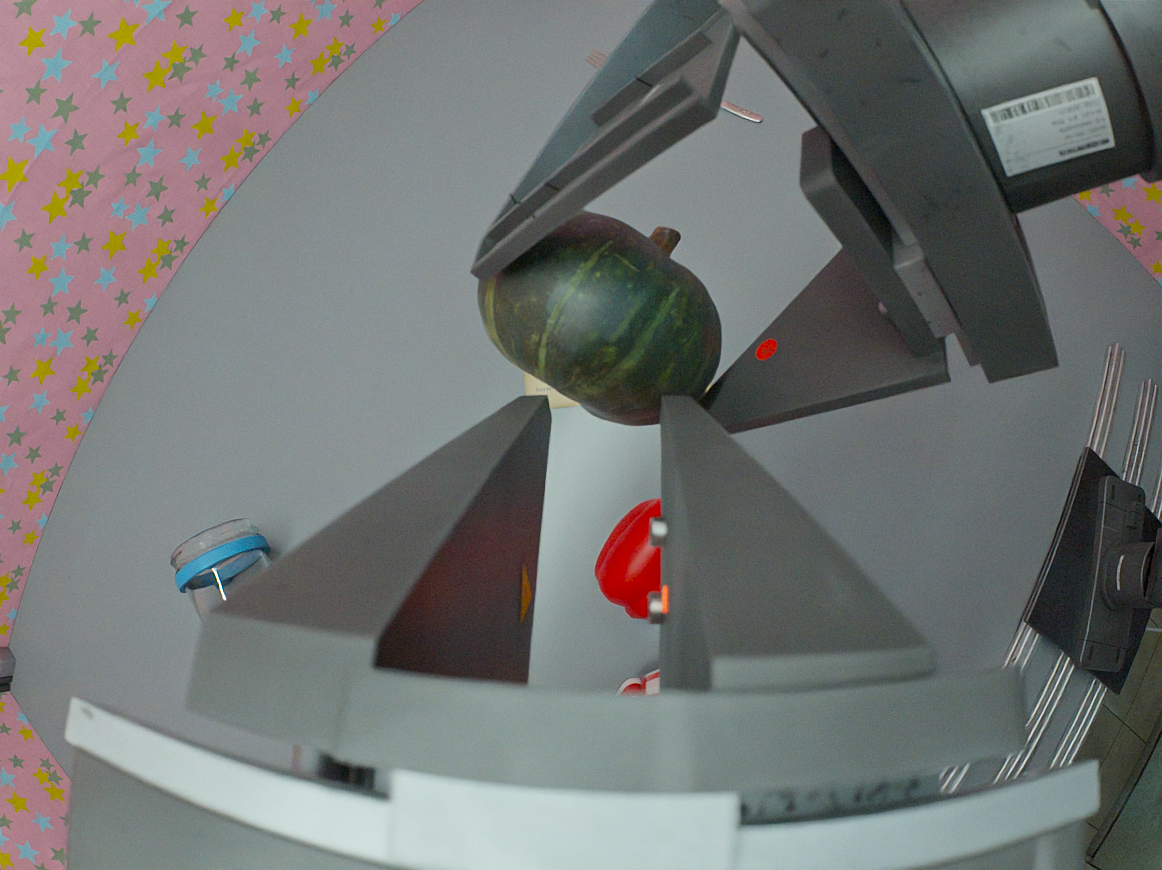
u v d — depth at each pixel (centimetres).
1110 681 36.5
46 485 45.9
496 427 10.5
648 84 11.0
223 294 50.4
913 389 11.7
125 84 32.2
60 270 36.9
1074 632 37.8
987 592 41.7
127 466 47.9
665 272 13.3
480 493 7.5
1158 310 45.0
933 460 44.0
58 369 42.0
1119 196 42.0
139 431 48.5
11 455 39.5
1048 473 43.1
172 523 46.6
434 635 5.6
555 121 51.5
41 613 45.8
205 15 34.5
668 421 10.7
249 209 52.1
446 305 48.5
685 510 6.7
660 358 13.4
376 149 52.2
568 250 13.0
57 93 26.4
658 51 11.6
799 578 5.1
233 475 47.0
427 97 53.1
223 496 46.7
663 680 9.4
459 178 50.8
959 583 42.1
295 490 46.5
